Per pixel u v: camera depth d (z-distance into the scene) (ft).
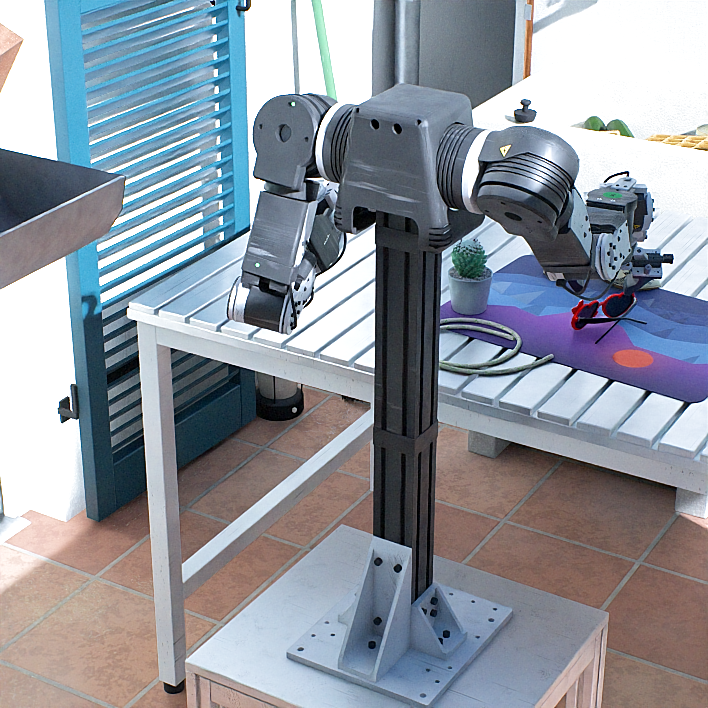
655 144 10.252
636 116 11.659
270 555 10.817
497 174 6.068
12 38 3.263
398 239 6.477
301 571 7.902
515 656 7.306
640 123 11.664
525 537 11.023
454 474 11.763
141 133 10.530
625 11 11.544
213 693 7.264
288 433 12.294
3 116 10.010
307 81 12.586
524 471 11.804
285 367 8.099
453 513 11.292
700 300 8.459
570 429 7.342
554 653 7.327
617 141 10.352
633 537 11.028
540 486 11.618
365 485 11.622
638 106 11.622
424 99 6.312
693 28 11.337
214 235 11.481
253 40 11.809
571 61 11.906
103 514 11.062
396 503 7.020
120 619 10.170
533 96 11.461
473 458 11.969
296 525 11.147
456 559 10.782
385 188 6.301
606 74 11.671
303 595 7.722
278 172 6.548
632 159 10.321
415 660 7.224
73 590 10.449
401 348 6.684
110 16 10.339
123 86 10.284
